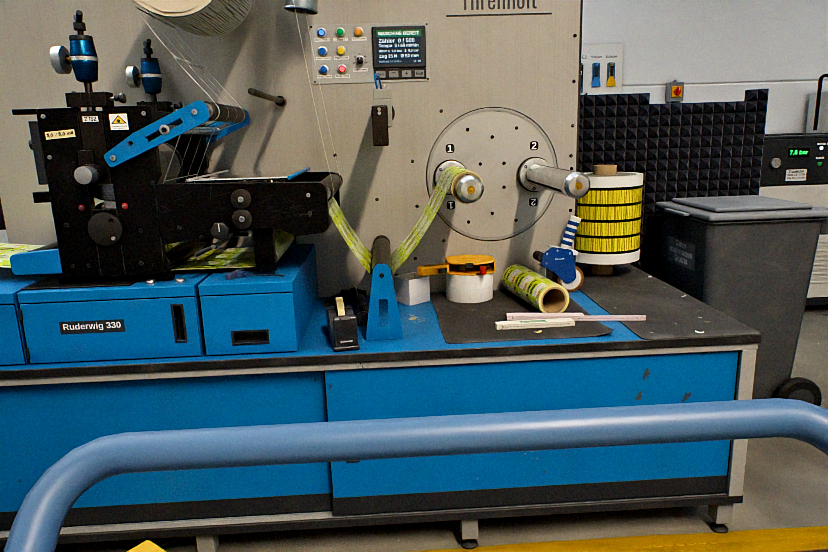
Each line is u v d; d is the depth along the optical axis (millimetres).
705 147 2824
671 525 1927
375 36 2055
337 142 2139
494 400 1734
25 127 2074
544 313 1910
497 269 2270
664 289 2201
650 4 4171
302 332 1796
